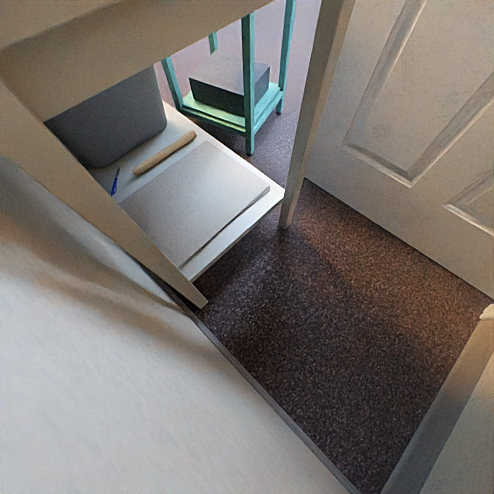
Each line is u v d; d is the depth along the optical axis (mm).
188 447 158
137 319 292
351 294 895
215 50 1155
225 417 270
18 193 303
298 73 1442
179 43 258
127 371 172
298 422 734
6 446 74
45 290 168
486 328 812
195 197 814
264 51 1537
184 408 201
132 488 99
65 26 188
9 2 141
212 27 272
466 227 749
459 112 566
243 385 568
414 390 768
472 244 776
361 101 699
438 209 770
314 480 386
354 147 829
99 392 129
